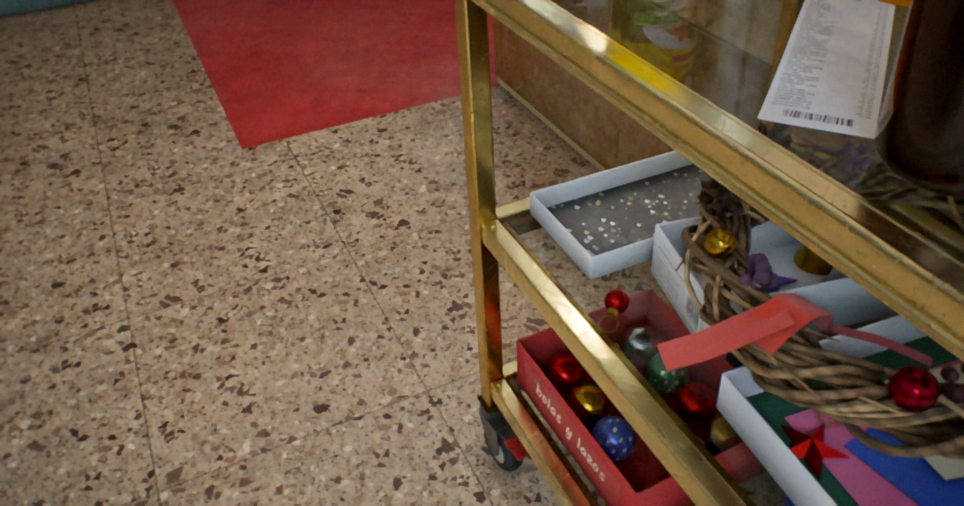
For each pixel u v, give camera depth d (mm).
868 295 727
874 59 539
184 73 2228
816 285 702
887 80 995
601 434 912
